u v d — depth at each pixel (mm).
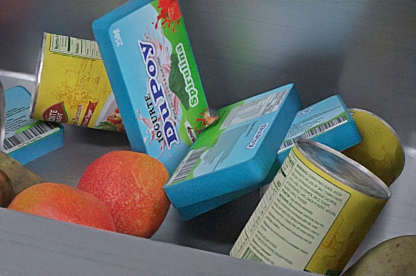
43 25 769
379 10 687
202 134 703
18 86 773
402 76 724
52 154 736
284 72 748
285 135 661
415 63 713
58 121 722
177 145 714
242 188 604
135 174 621
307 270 566
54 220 316
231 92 775
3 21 776
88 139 753
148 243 310
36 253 303
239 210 703
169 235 678
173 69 698
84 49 708
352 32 706
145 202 618
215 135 684
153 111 689
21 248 304
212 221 692
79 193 568
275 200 574
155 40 679
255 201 712
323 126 642
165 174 637
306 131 649
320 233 559
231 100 781
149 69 679
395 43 704
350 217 557
